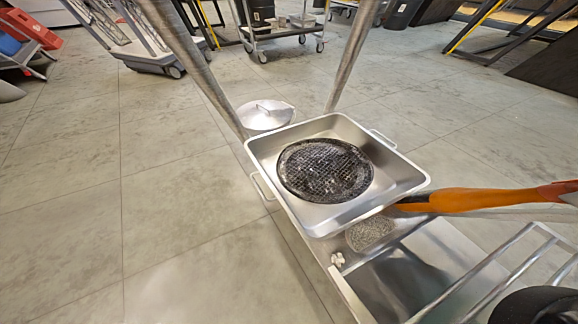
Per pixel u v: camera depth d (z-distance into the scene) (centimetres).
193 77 20.2
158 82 108.4
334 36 162.5
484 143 72.3
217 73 115.7
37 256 46.8
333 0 174.5
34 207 55.9
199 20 118.6
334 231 24.8
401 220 34.5
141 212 54.5
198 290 41.8
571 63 88.5
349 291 20.5
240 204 55.9
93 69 121.3
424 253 29.6
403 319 24.3
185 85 105.7
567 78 92.0
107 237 49.8
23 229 51.4
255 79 109.8
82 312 39.5
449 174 62.6
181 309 39.6
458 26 179.4
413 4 149.9
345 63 29.5
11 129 80.7
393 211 35.7
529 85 102.1
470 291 26.2
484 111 86.3
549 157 67.2
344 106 90.1
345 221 27.2
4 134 78.5
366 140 39.9
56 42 149.8
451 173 62.8
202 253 46.9
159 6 13.2
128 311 39.5
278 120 50.9
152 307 39.9
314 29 113.7
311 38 159.4
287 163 39.2
